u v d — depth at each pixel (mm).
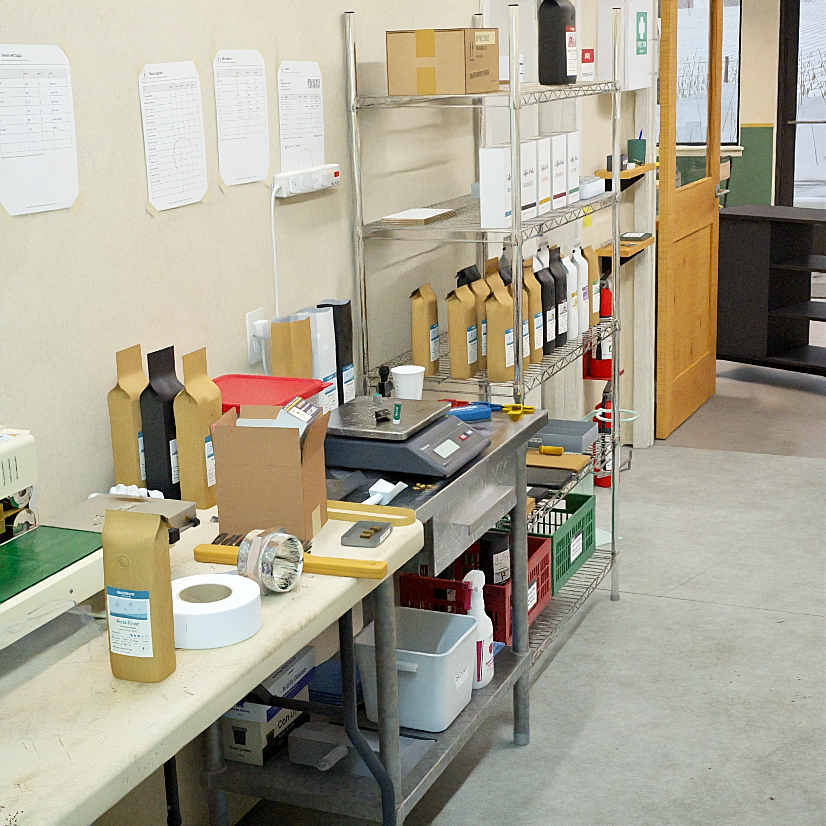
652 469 5865
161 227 2817
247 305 3146
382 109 3713
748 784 3384
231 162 3038
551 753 3561
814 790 3347
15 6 2376
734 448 6123
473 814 3292
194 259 2935
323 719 3232
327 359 3242
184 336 2921
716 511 5324
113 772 1675
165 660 1905
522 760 3532
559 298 3898
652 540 5040
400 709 3165
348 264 3594
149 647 1885
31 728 1783
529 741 3611
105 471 2702
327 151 3445
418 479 2918
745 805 3292
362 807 2869
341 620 2543
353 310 3639
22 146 2413
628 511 5356
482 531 3105
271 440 2362
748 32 10773
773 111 10839
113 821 2808
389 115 3755
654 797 3340
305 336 3148
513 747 3598
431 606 3802
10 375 2430
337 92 3472
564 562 4196
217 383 2930
